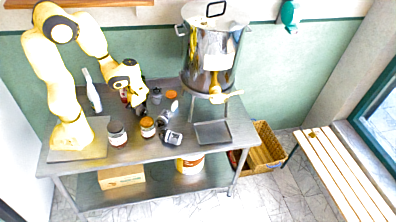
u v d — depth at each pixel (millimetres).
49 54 960
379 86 1789
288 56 1795
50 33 868
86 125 1314
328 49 1833
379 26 1596
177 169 1926
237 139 1478
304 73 1964
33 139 1702
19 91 1514
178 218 1911
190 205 1986
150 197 1776
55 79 1042
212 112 1608
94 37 1022
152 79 1657
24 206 1484
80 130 1284
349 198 1652
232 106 1659
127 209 1927
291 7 1390
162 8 1340
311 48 1788
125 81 1254
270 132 2139
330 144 1945
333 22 1663
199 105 1641
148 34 1431
